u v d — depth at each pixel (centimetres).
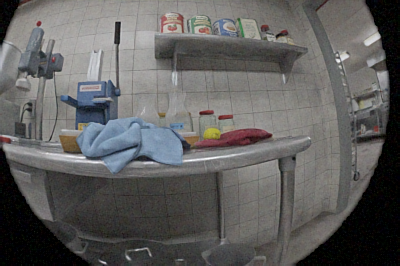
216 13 128.4
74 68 97.2
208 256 44.2
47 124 84.2
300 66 132.4
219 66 116.0
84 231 70.2
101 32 107.0
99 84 71.0
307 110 122.3
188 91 107.6
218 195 87.7
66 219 69.4
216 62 116.4
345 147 98.3
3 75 56.0
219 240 78.4
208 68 114.1
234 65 118.4
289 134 113.5
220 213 84.5
